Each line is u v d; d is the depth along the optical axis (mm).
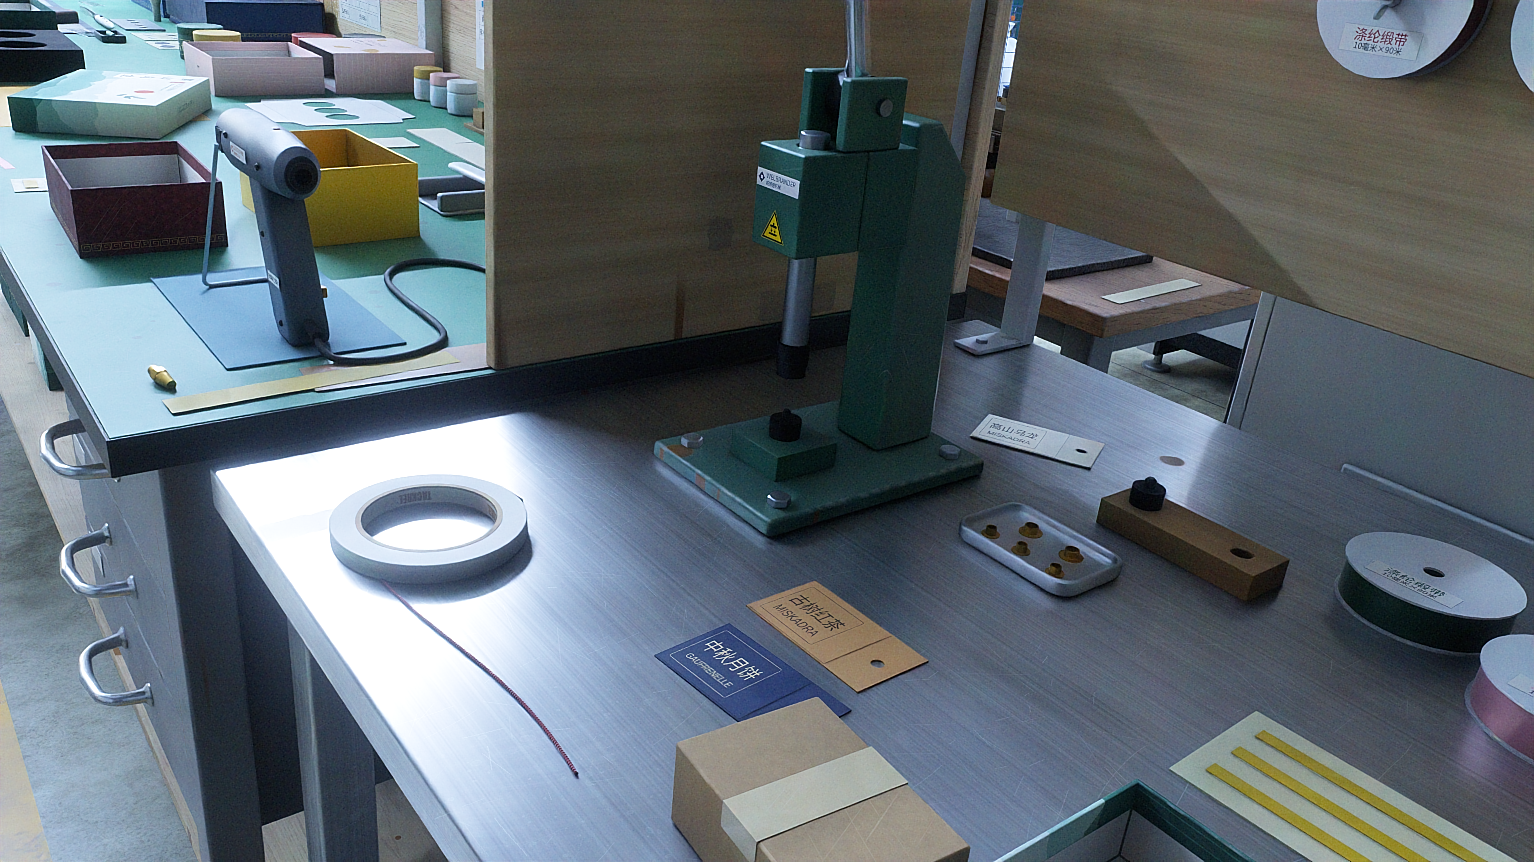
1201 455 888
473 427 824
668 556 687
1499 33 718
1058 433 898
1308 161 826
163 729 1014
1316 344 1063
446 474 731
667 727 547
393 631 597
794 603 651
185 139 1465
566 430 833
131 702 1026
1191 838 462
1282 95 832
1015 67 1012
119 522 995
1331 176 815
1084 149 971
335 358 850
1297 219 839
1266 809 528
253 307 941
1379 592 677
